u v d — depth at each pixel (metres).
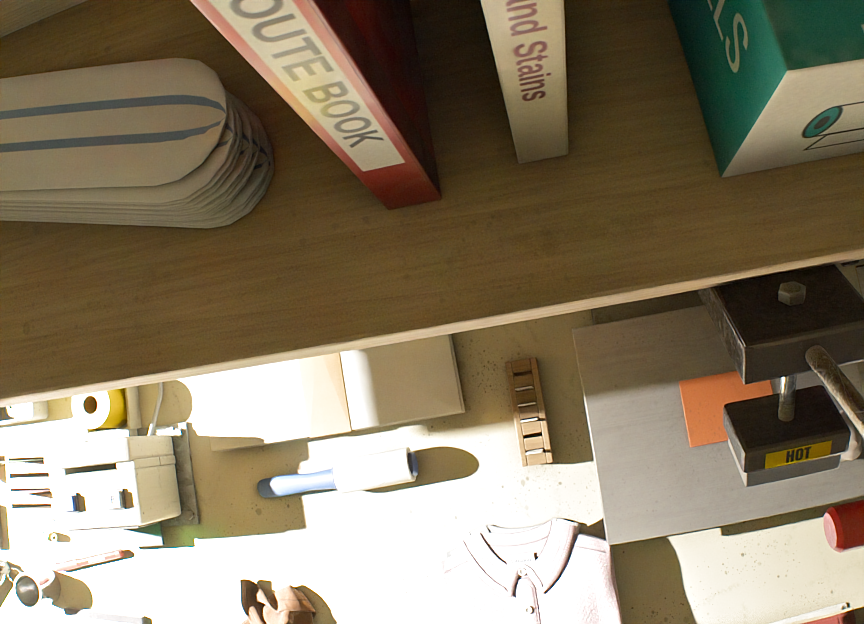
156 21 0.290
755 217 0.233
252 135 0.248
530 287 0.244
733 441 0.598
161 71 0.237
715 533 0.859
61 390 0.274
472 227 0.251
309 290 0.258
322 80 0.154
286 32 0.132
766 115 0.182
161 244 0.272
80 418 0.970
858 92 0.172
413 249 0.253
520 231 0.247
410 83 0.228
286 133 0.269
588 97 0.250
